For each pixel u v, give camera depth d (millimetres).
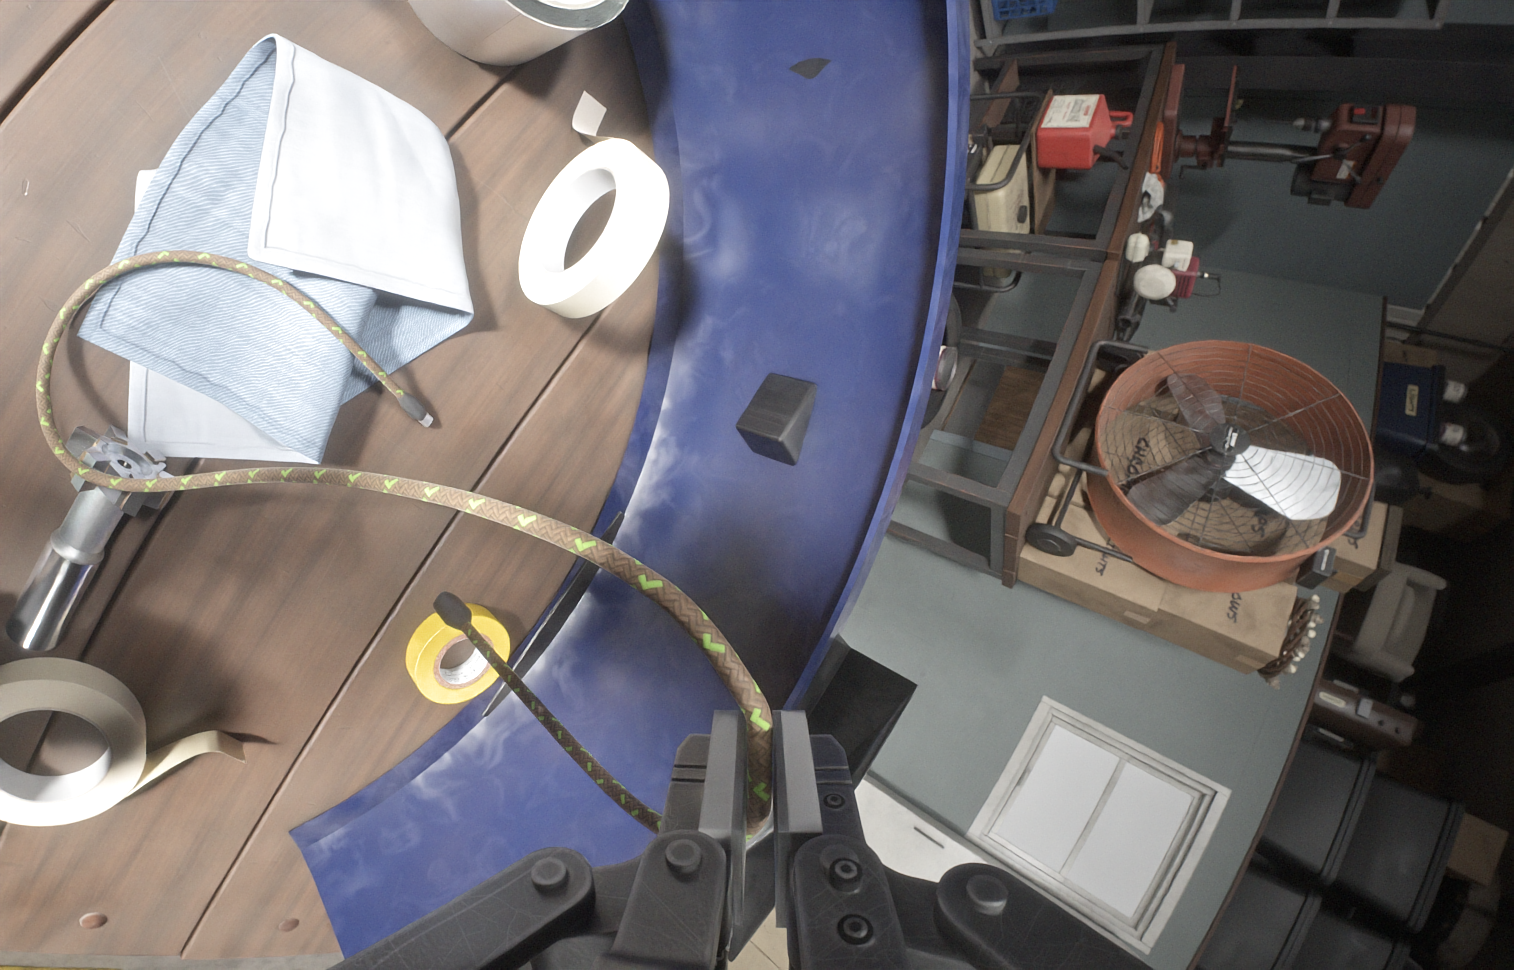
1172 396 1349
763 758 101
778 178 329
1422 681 2084
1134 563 1306
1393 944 1075
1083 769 2020
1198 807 1685
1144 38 1851
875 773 2510
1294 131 1676
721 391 406
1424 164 1333
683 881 65
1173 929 1508
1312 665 1595
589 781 371
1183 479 1155
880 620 2872
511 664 419
